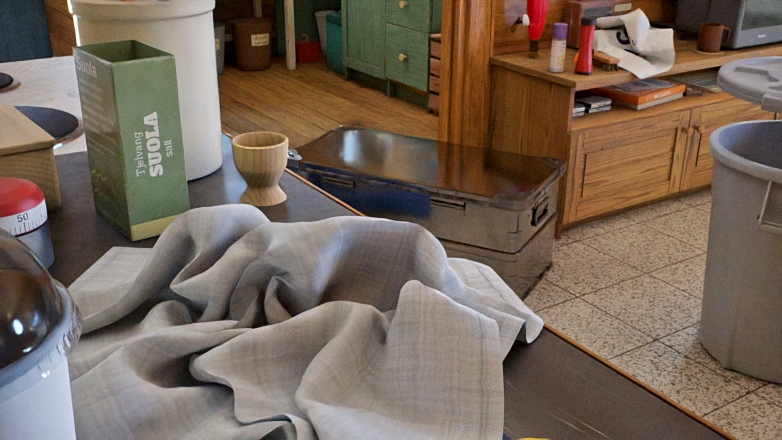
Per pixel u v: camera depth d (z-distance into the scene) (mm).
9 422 267
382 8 4552
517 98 2994
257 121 4276
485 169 2593
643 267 2793
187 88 773
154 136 660
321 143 2808
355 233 522
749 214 2035
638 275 2739
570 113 2807
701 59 3053
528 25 2971
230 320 548
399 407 464
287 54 5280
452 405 458
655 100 3122
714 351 2262
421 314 468
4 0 3166
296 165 2649
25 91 1136
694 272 2764
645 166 3092
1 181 618
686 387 2158
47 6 3229
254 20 5359
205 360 456
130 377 436
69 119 990
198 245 529
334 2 5834
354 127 2969
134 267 632
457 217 2470
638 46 2906
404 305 472
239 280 537
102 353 470
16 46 3243
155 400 434
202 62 780
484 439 446
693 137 3188
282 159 745
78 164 847
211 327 499
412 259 545
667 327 2435
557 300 2576
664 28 3111
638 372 2219
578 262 2822
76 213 731
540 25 2981
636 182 3095
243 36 5166
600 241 2980
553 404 483
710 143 2134
